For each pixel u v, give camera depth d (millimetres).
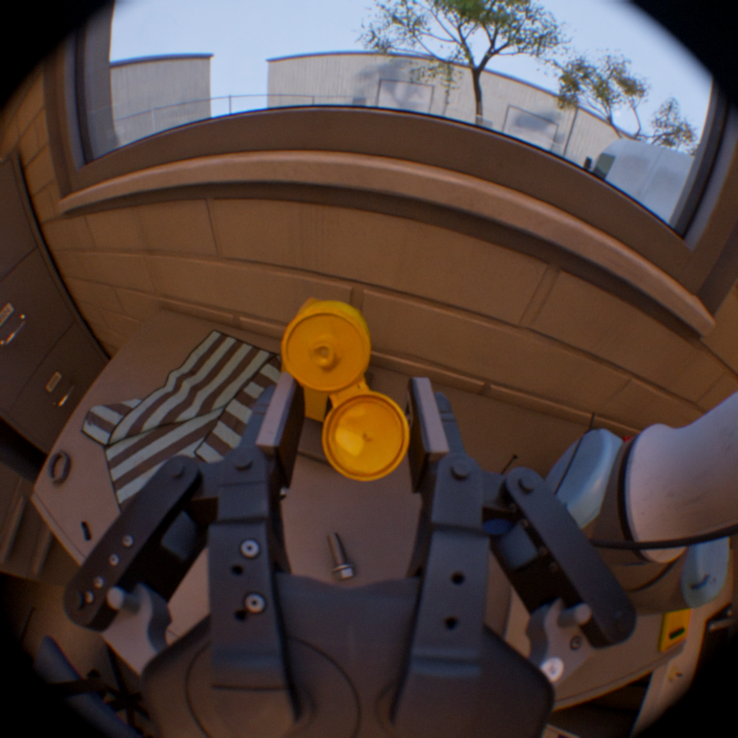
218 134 227
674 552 69
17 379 391
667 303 187
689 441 75
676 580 76
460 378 399
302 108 218
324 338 93
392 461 92
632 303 226
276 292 371
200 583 214
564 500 144
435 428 82
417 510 300
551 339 305
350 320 91
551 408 389
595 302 244
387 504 302
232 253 336
